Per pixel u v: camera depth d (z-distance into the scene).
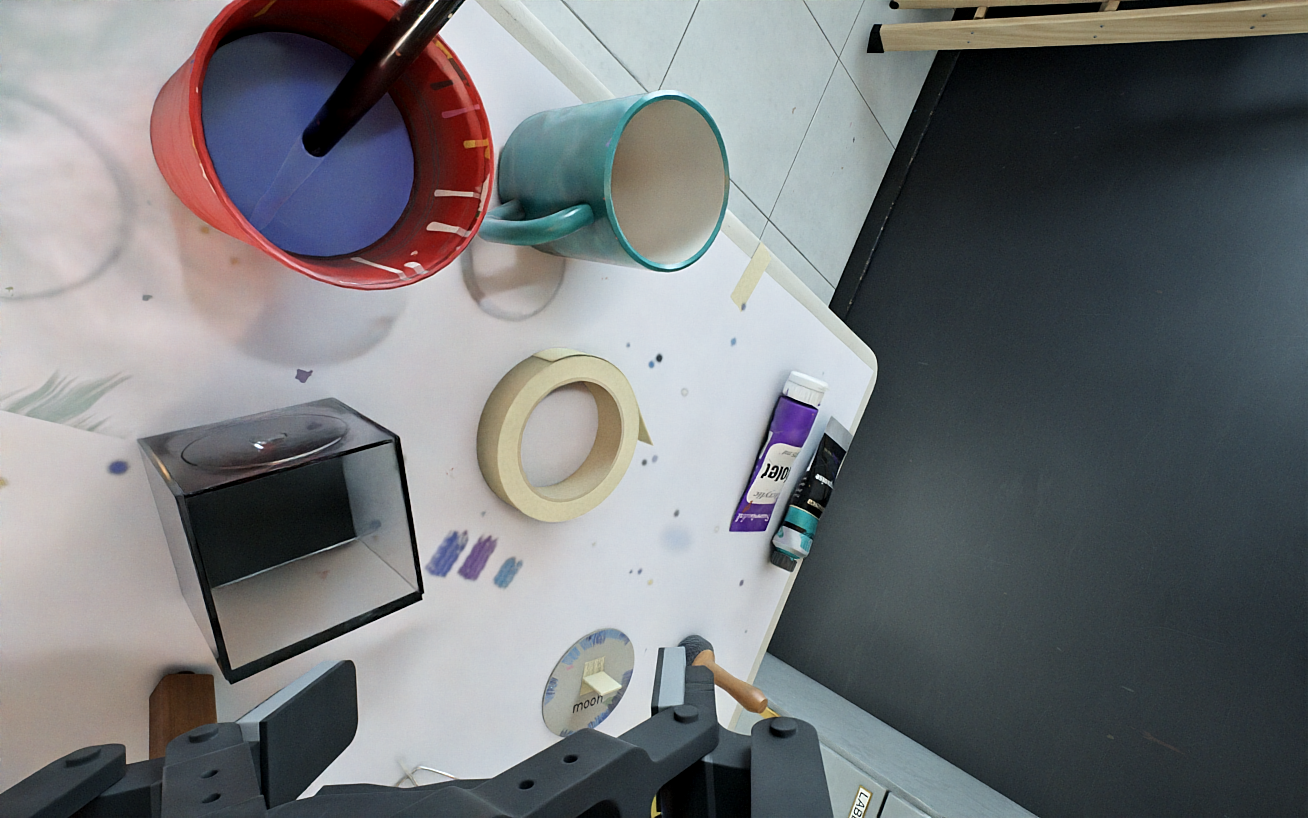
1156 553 1.291
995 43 1.598
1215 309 1.367
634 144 0.378
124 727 0.311
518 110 0.366
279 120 0.242
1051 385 1.499
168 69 0.269
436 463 0.382
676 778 0.131
